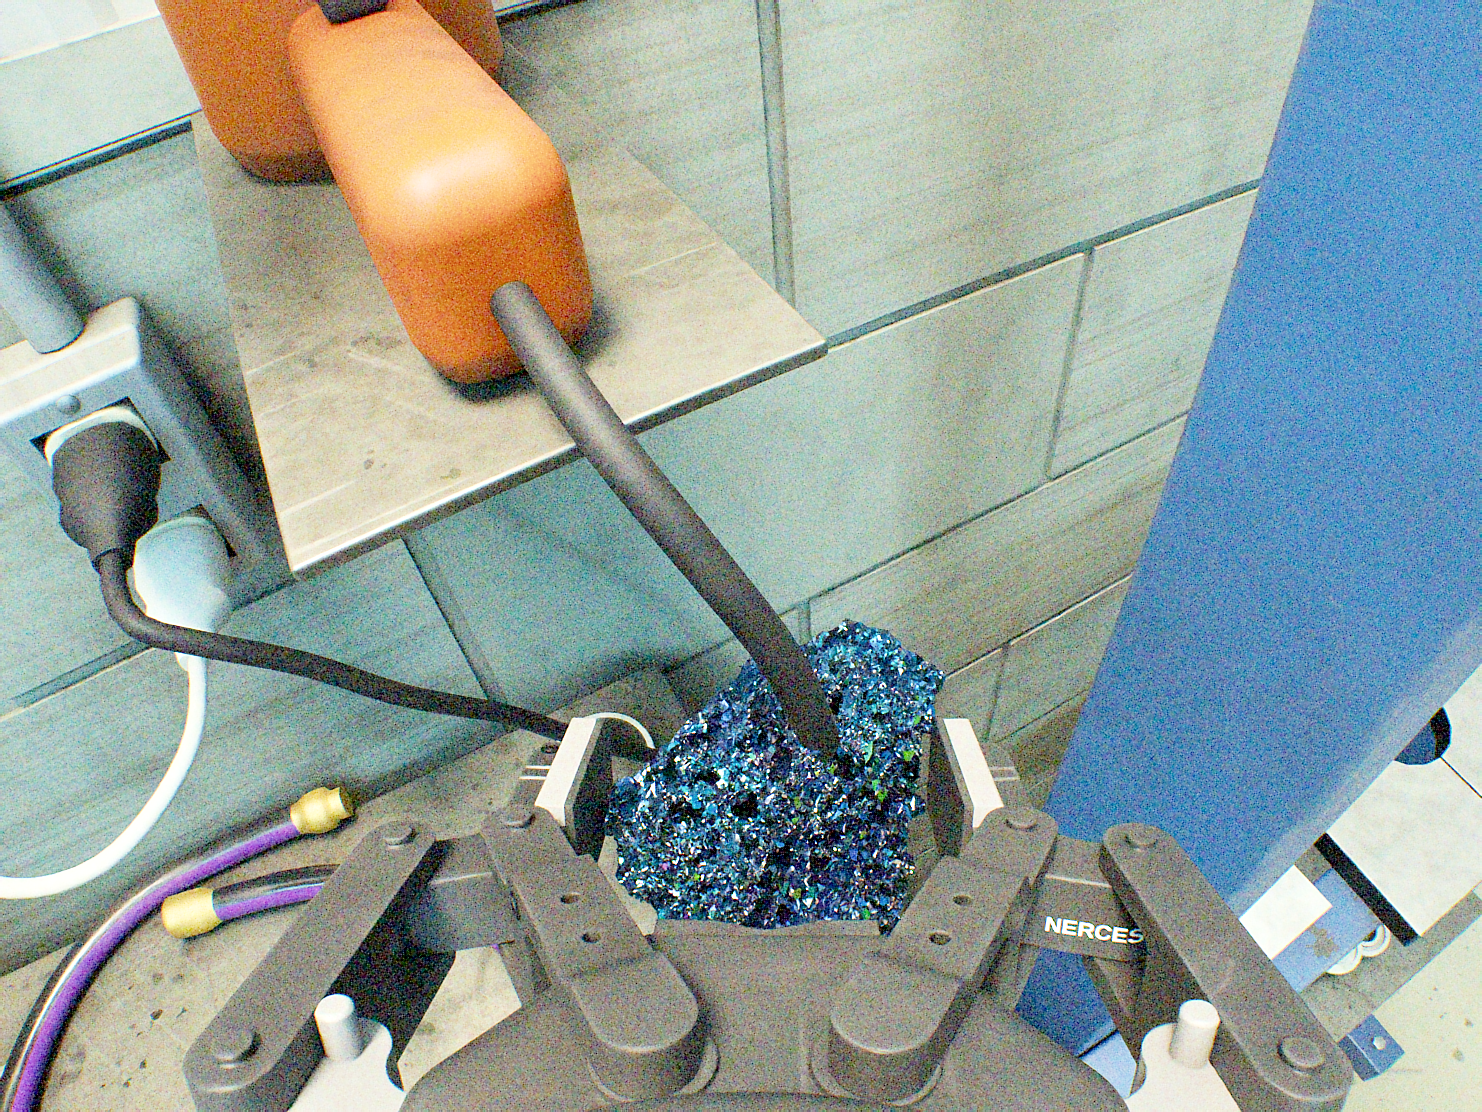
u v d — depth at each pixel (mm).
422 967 146
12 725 390
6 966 493
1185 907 129
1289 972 481
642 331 178
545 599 517
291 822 504
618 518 503
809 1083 103
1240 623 229
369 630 468
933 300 512
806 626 674
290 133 216
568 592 522
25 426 268
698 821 184
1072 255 539
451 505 155
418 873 141
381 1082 109
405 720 527
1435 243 142
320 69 173
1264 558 212
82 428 277
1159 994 125
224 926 488
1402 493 169
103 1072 440
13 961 493
